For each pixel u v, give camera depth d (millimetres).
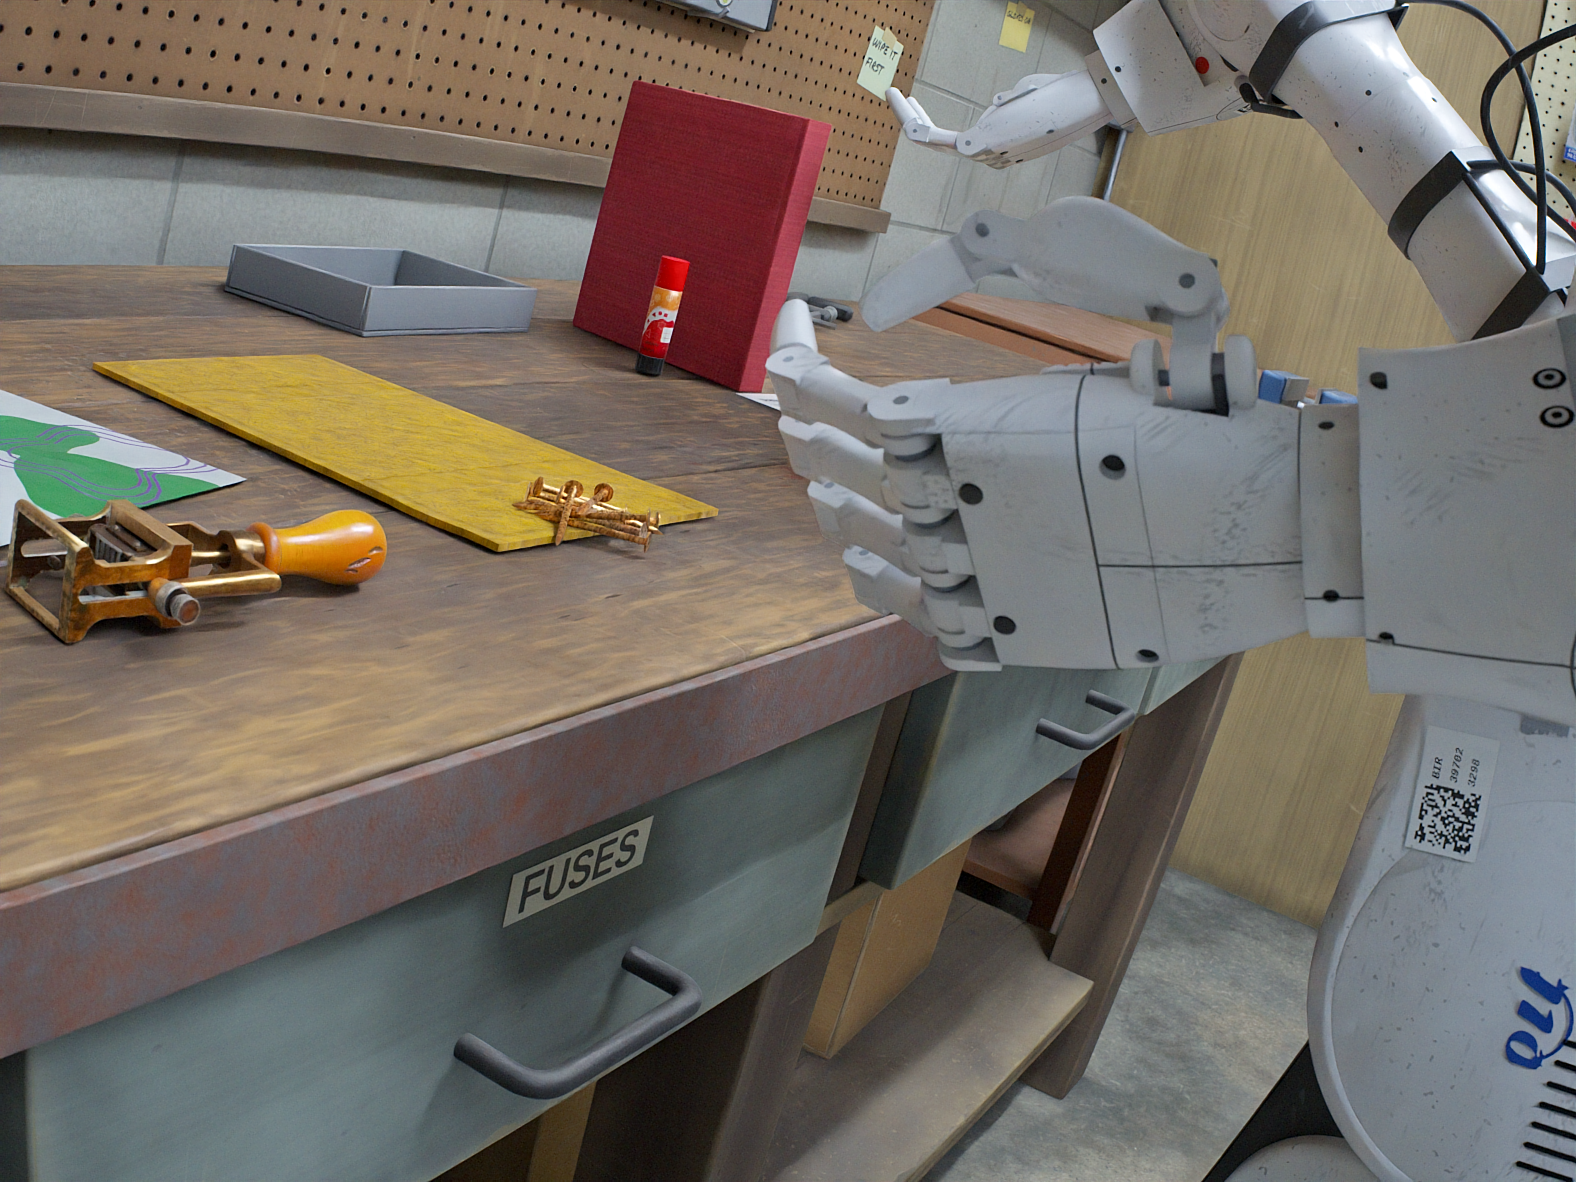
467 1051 551
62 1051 372
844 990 1645
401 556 610
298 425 742
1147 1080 2136
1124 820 1948
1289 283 2682
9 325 817
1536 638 298
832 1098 1596
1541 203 738
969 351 1900
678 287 1123
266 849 387
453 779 452
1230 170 2703
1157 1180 1889
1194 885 2868
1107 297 355
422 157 1306
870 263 2170
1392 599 313
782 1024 922
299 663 483
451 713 479
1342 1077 451
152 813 367
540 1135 1210
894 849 929
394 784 428
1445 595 306
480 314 1136
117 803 366
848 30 1855
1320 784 2767
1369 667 328
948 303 2135
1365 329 2625
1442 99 823
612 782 536
